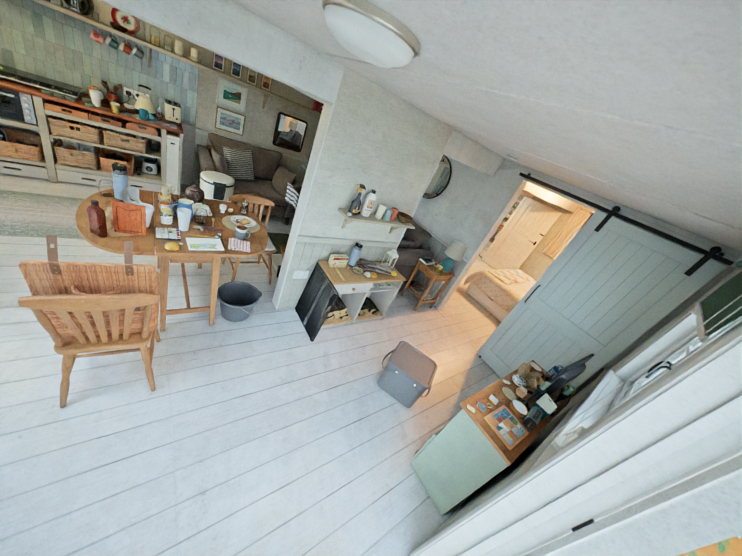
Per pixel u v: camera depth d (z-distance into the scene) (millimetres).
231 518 1344
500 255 6471
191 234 1892
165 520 1256
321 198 2173
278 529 1375
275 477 1548
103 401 1536
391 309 3431
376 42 642
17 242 2176
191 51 3192
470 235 3443
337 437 1864
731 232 1314
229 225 2190
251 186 3856
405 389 2207
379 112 1988
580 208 5419
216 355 2024
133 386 1653
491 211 3226
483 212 3304
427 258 3563
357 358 2531
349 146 2027
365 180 2291
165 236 1762
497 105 953
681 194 1017
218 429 1636
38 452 1281
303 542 1370
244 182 3874
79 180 3063
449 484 1651
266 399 1895
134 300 1247
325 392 2114
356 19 611
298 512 1459
